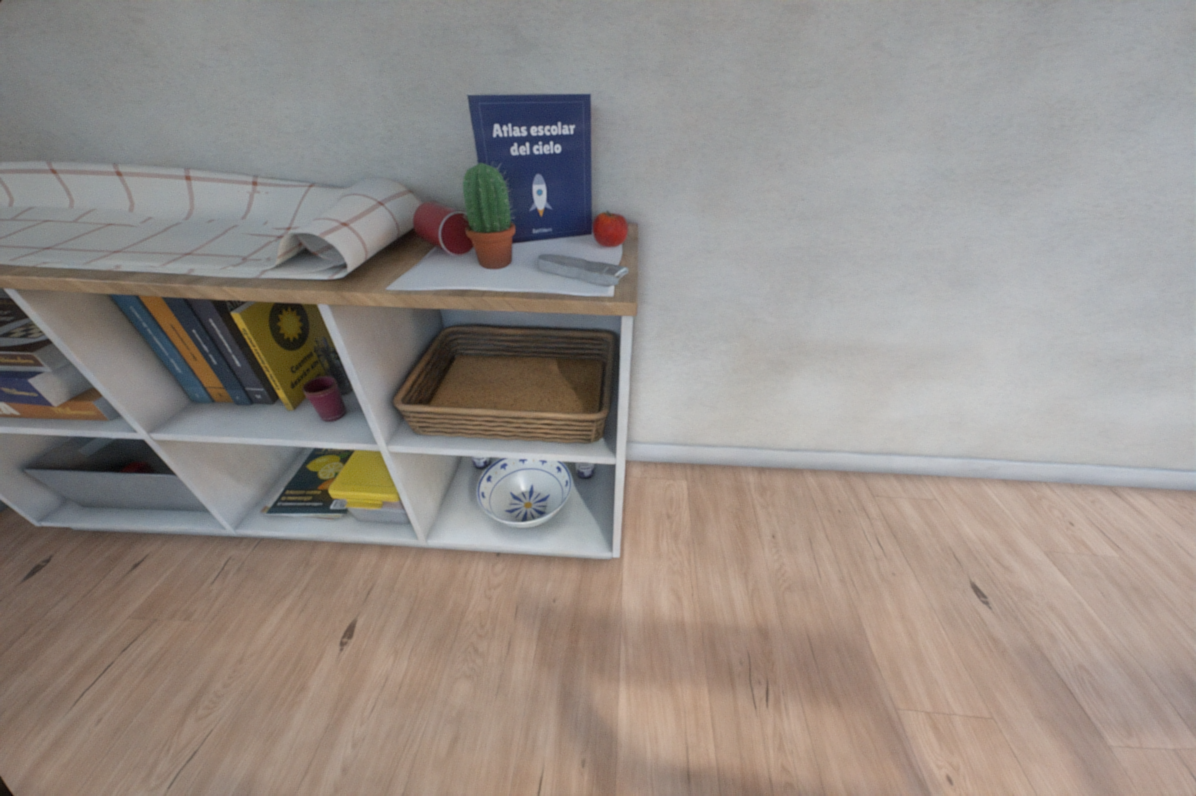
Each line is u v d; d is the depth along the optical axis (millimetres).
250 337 885
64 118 957
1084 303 1071
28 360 877
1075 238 981
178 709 914
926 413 1301
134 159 997
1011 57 802
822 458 1422
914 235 993
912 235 994
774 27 790
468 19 808
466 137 925
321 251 759
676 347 1212
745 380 1266
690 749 864
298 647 1002
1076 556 1217
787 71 827
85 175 897
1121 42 784
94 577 1135
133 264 747
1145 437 1309
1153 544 1254
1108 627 1070
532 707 915
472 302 693
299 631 1029
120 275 727
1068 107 842
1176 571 1190
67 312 806
